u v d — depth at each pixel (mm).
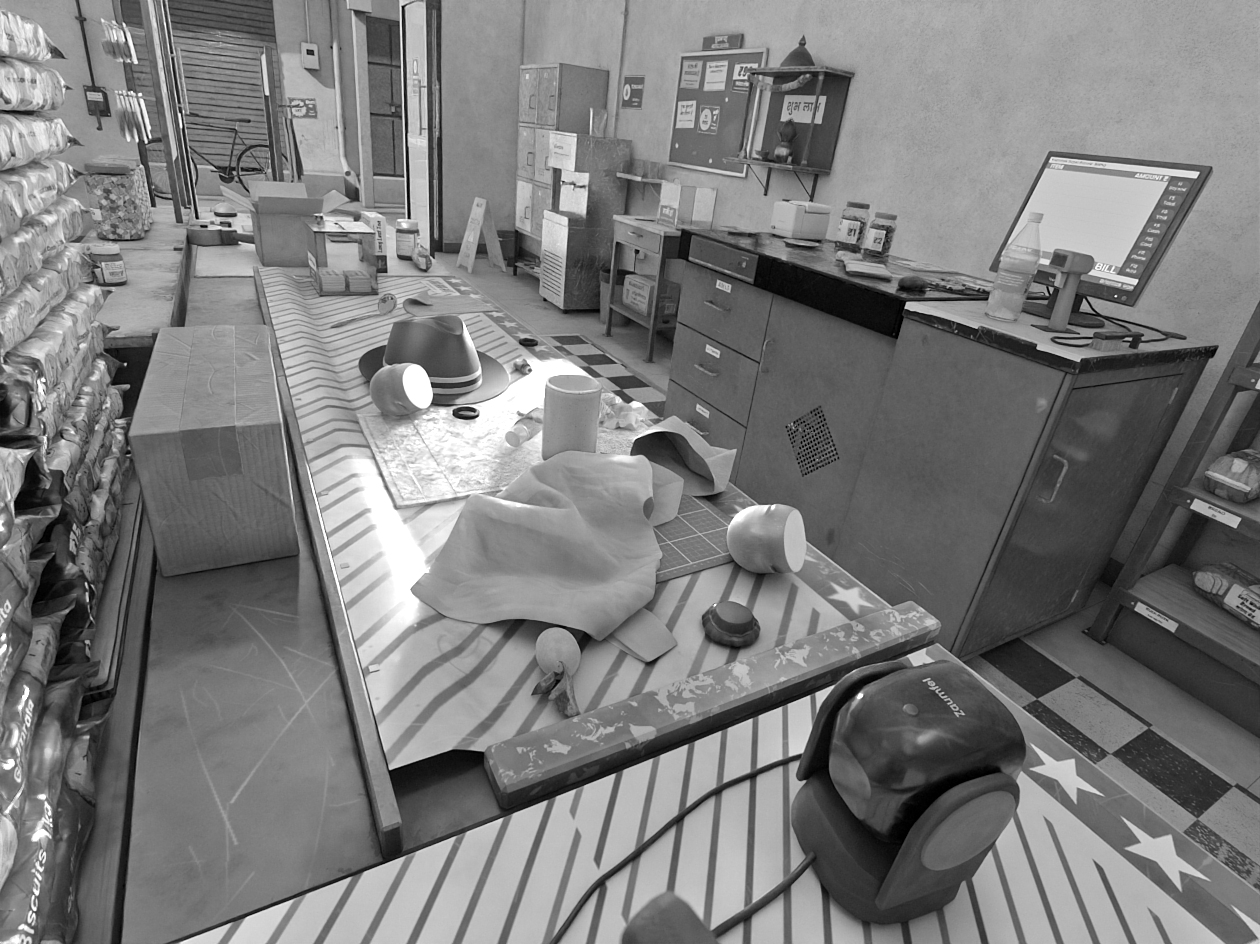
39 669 481
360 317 1562
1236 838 1451
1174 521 2153
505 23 5959
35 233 636
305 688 578
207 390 718
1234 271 1934
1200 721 1777
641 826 476
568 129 4897
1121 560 2309
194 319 1451
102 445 768
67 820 472
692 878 445
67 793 490
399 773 515
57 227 708
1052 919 444
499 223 6723
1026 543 1706
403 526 814
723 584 785
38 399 548
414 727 518
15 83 618
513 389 1278
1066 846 496
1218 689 1809
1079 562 1953
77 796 494
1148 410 1724
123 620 698
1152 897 465
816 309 2070
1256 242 1881
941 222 2738
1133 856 493
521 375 1353
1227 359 1977
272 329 1346
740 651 683
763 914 429
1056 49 2269
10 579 441
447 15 5716
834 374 2092
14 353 564
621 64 4700
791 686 619
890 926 430
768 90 3199
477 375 1249
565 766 509
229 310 1537
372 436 1020
